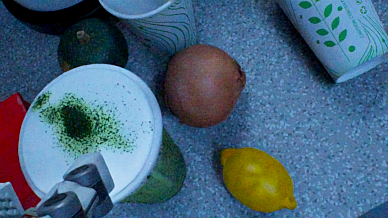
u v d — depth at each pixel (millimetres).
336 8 316
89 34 381
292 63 376
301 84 368
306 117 357
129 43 423
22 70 443
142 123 226
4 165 322
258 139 360
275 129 360
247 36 396
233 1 412
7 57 453
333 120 351
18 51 453
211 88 311
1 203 164
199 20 414
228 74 320
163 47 365
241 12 406
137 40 422
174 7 310
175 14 320
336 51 320
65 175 145
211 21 410
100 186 144
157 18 310
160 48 368
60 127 237
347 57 315
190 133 376
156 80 402
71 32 384
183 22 342
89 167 144
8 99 342
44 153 234
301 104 362
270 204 302
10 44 459
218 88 313
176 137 378
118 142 226
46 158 233
